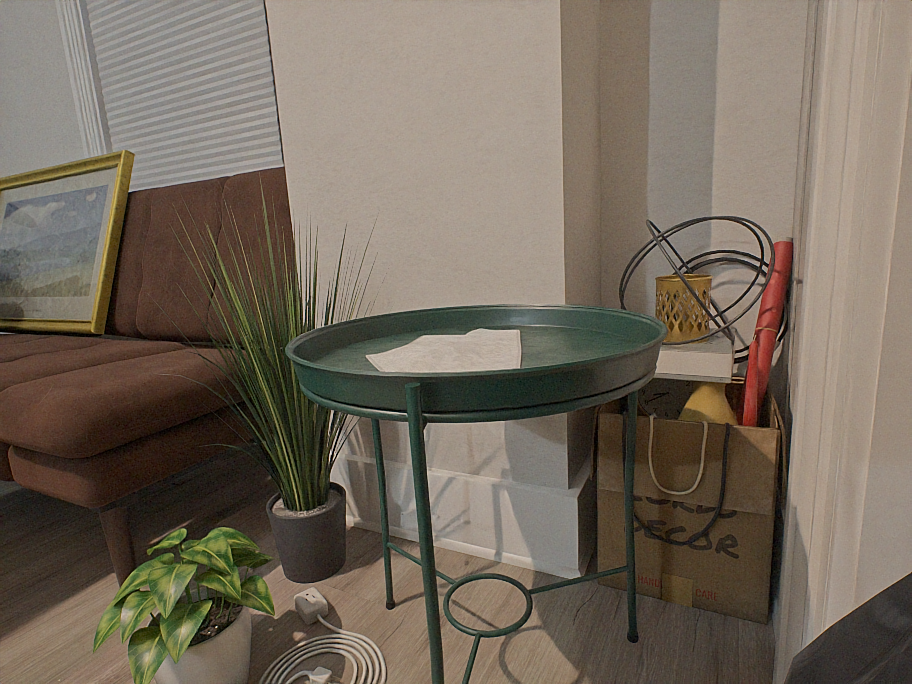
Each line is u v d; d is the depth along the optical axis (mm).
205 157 1669
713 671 748
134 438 884
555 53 822
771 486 771
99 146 1861
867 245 456
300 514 983
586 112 989
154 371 956
